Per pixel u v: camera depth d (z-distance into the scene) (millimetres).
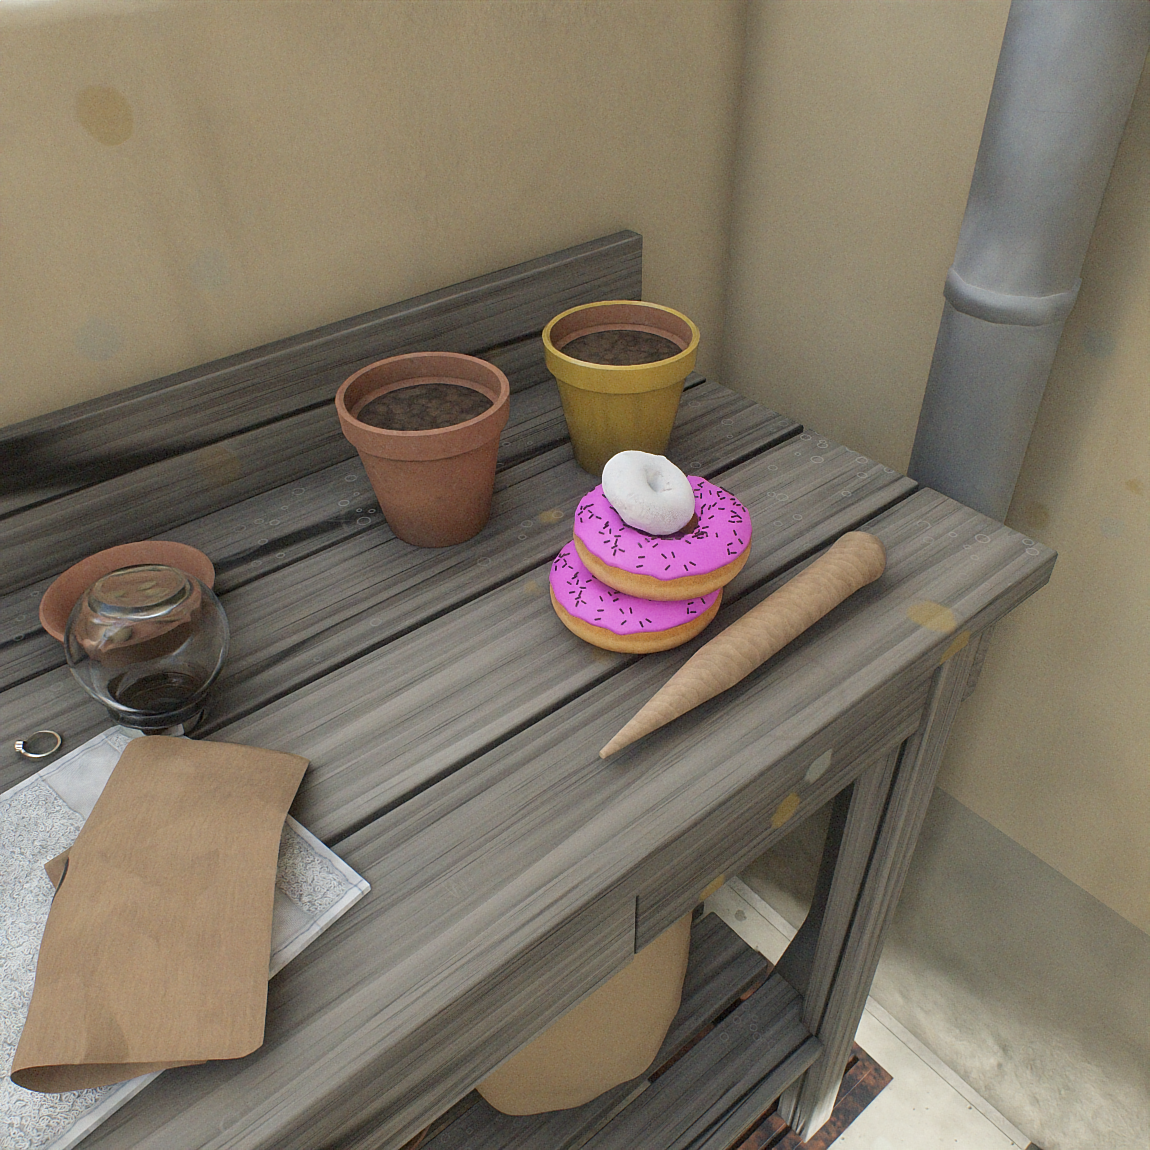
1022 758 926
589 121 775
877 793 786
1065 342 729
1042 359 666
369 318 718
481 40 684
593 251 815
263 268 662
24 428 602
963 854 1043
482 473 641
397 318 724
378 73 649
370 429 595
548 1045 858
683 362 668
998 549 656
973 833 1018
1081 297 706
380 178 685
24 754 523
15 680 576
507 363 812
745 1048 1019
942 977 1158
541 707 551
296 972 430
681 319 712
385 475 624
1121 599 779
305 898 454
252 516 700
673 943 895
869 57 757
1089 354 719
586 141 782
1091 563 787
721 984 1074
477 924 447
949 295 672
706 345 995
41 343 596
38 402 611
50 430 604
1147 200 647
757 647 555
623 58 767
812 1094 1086
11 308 576
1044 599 835
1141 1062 967
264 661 583
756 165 882
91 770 515
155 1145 376
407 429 627
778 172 867
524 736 534
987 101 701
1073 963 984
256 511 704
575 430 713
